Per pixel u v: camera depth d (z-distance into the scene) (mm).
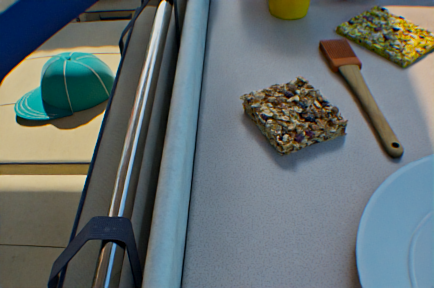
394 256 450
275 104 583
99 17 1692
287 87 594
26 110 1316
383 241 456
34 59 1506
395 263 446
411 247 458
